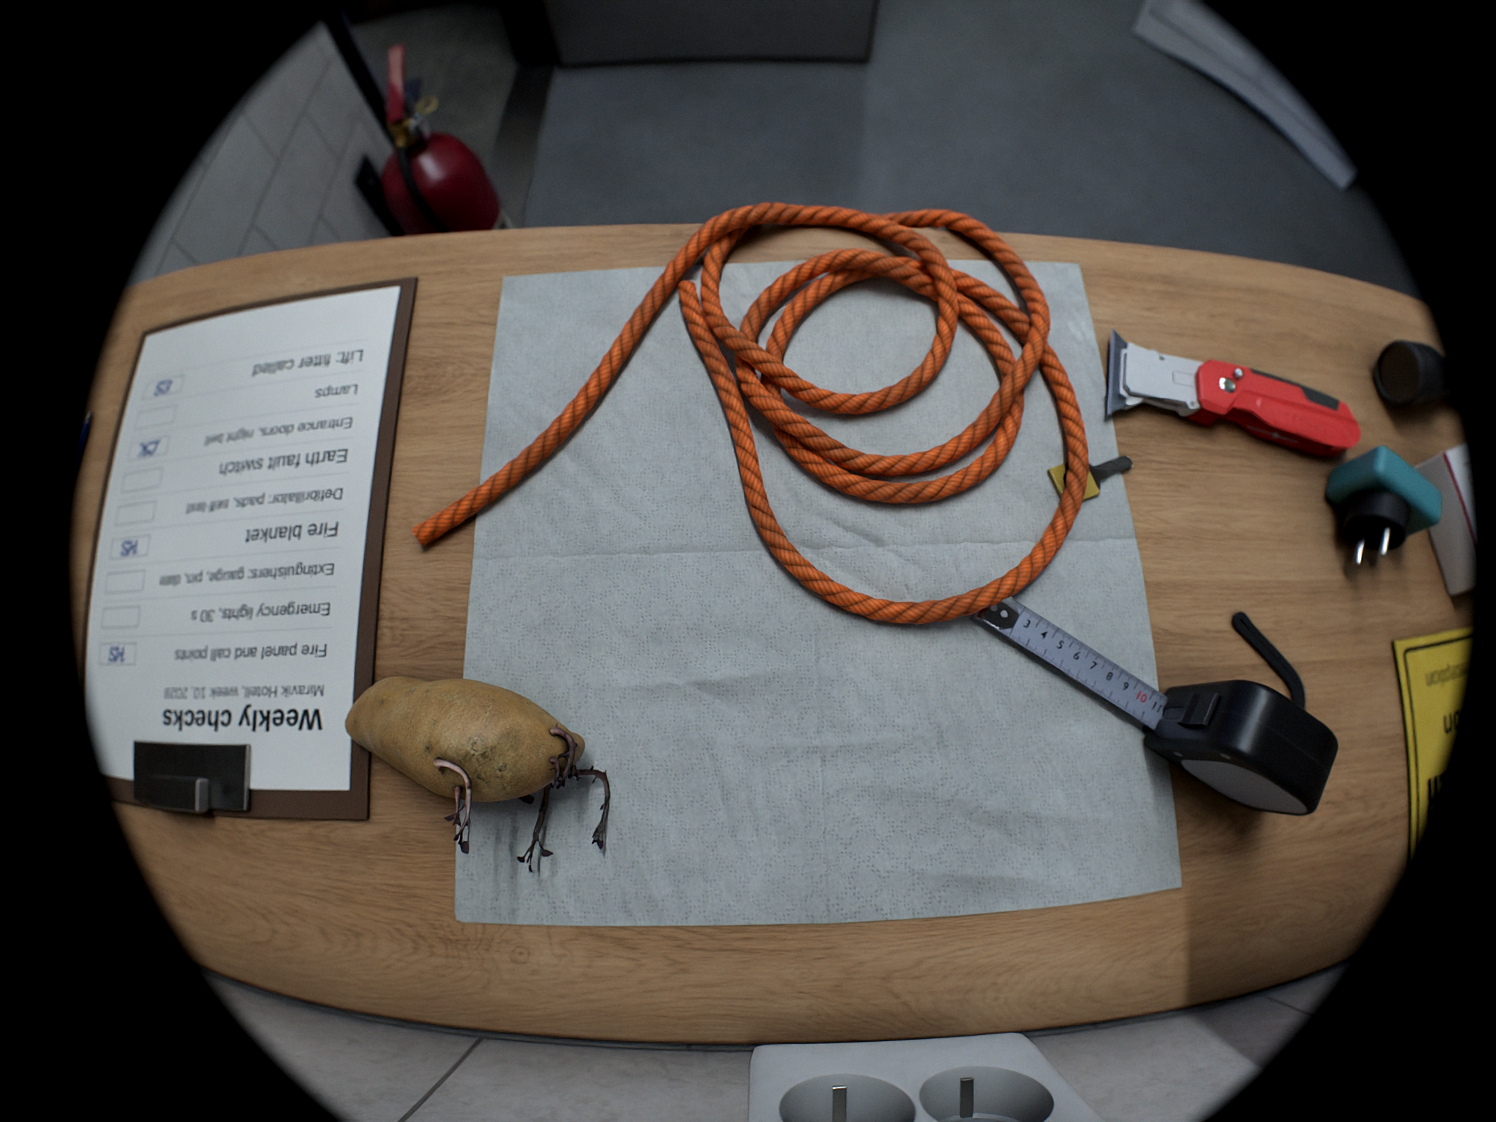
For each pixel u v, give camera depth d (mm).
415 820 287
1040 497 334
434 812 289
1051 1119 144
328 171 749
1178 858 287
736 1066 250
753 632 313
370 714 262
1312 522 334
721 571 320
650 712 302
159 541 316
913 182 1508
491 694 255
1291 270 382
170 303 364
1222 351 362
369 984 266
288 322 353
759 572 320
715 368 338
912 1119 158
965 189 1507
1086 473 323
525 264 368
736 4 1447
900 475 336
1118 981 273
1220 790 285
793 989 272
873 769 297
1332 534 333
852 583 320
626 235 374
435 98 1582
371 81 803
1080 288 370
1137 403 341
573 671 306
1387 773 297
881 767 297
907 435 342
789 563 311
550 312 358
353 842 284
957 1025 268
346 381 342
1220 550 329
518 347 352
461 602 315
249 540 317
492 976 270
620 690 305
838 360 353
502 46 1640
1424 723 301
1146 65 1678
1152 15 1629
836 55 1597
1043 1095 162
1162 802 294
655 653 309
